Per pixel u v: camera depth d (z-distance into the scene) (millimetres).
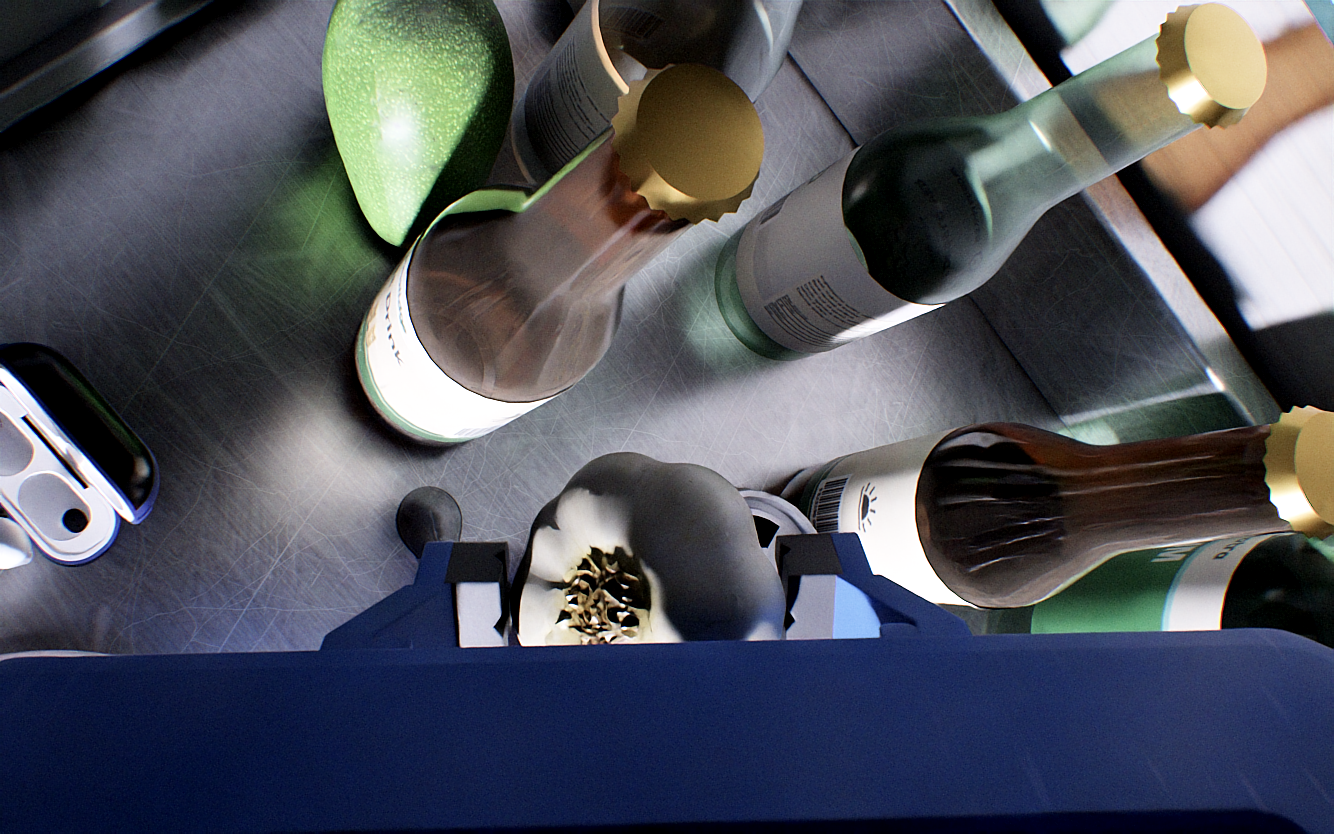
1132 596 436
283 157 429
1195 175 455
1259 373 493
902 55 476
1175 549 441
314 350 422
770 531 358
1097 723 151
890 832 137
